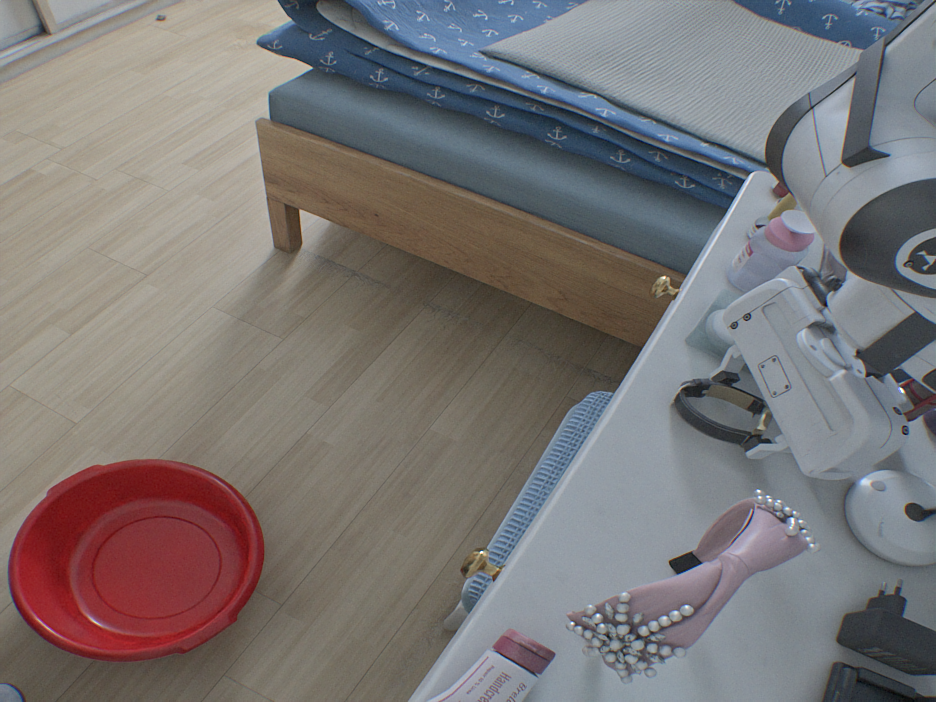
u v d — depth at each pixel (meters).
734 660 0.468
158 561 1.164
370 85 1.182
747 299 0.572
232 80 2.049
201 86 2.017
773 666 0.467
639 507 0.536
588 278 1.223
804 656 0.473
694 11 1.389
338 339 1.497
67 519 1.129
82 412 1.326
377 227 1.382
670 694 0.450
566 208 1.137
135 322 1.469
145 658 0.954
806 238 0.622
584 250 1.167
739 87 1.268
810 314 0.514
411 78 1.160
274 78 2.074
